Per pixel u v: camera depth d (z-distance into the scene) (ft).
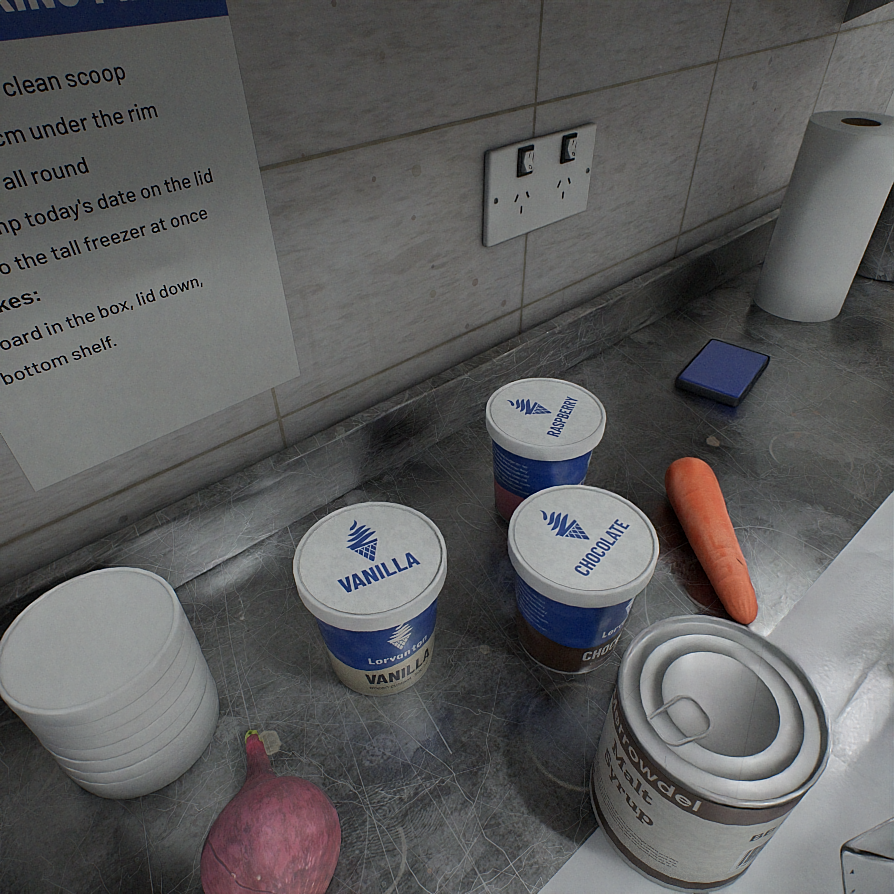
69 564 1.524
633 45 2.079
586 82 2.018
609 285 2.660
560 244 2.317
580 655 1.487
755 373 2.464
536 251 2.247
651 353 2.657
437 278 1.993
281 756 1.407
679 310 2.935
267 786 1.154
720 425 2.288
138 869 1.245
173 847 1.273
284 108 1.436
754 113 2.773
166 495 1.714
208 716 1.403
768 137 2.954
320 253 1.674
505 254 2.148
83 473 1.530
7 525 1.469
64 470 1.495
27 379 1.349
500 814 1.315
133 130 1.261
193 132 1.334
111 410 1.501
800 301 2.799
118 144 1.256
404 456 2.133
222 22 1.275
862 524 1.921
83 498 1.561
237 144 1.404
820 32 2.816
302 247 1.631
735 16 2.362
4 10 1.059
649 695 1.102
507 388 1.857
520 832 1.290
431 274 1.969
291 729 1.453
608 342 2.666
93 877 1.235
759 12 2.449
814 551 1.842
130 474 1.614
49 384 1.382
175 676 1.250
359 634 1.320
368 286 1.829
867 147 2.392
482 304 2.191
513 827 1.297
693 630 1.199
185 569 1.740
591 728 1.451
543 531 1.433
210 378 1.633
